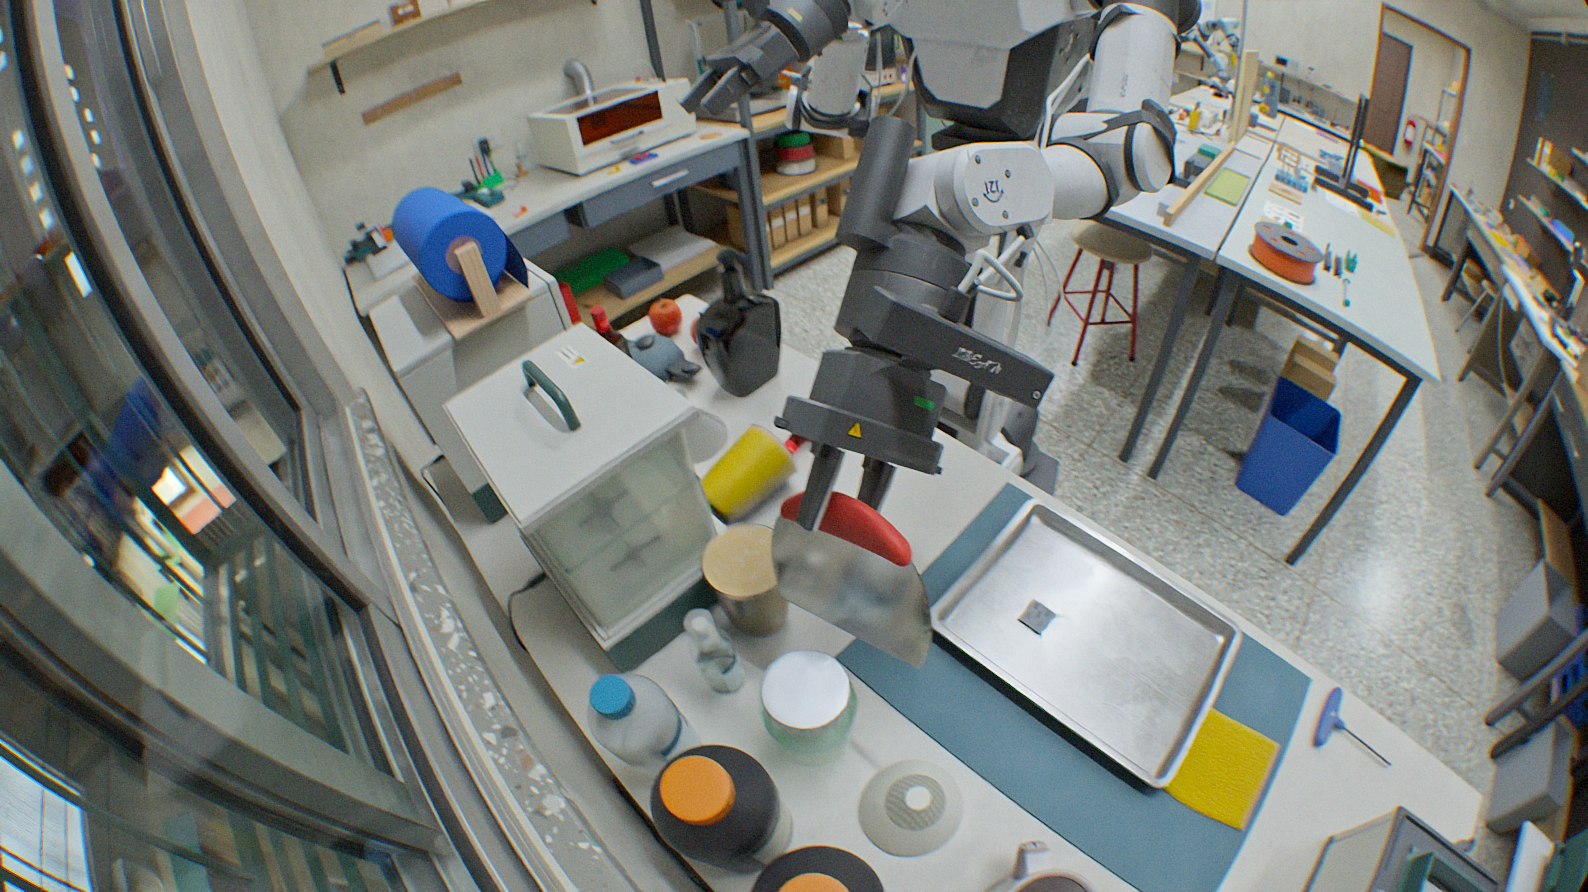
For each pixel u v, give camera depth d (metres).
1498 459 1.228
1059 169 0.417
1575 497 0.650
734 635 0.607
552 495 0.411
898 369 0.378
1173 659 0.500
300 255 0.712
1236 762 0.401
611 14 1.931
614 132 2.018
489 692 0.370
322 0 1.153
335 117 1.439
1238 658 0.481
